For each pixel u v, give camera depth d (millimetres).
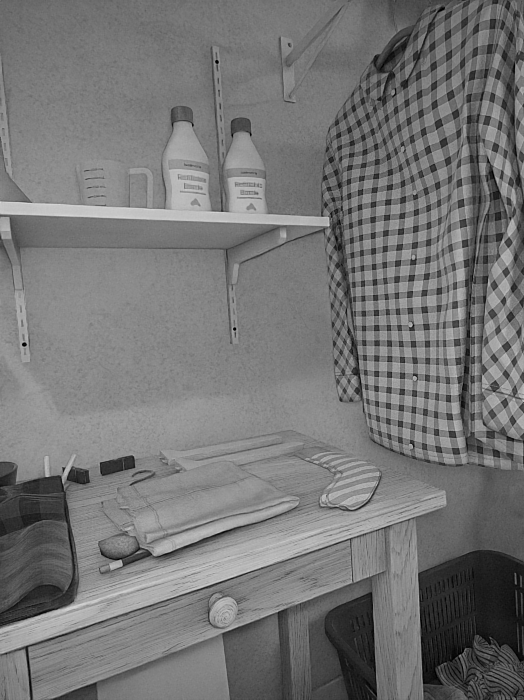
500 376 645
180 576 473
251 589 555
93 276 858
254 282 1006
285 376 1048
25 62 797
